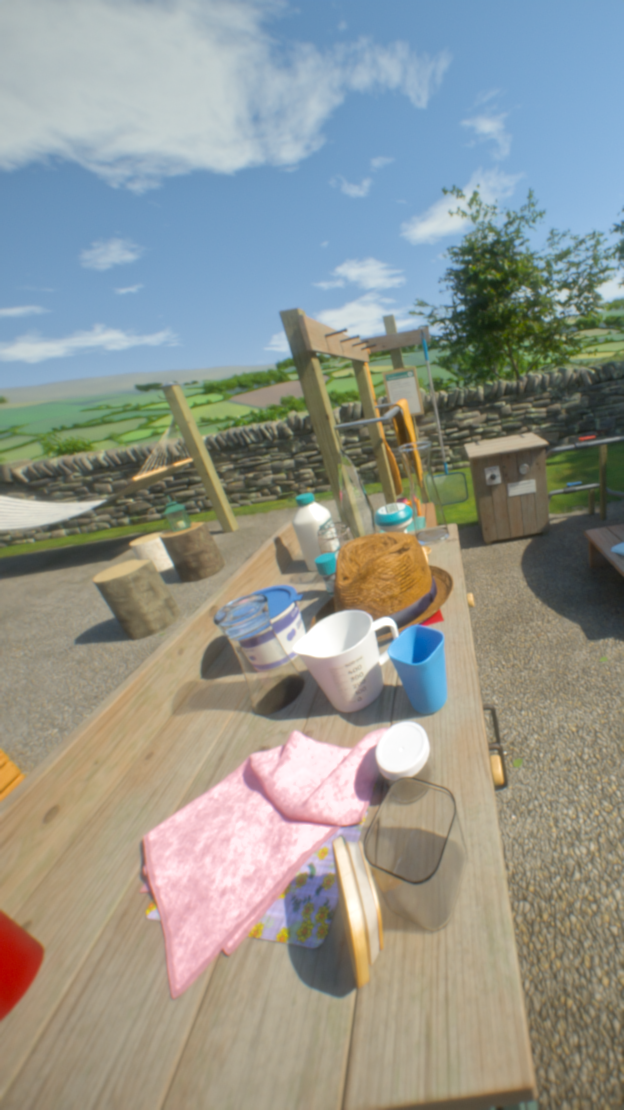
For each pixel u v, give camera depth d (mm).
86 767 423
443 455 2820
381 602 627
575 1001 767
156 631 2389
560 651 1677
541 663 1630
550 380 4886
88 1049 263
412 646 498
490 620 1963
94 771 431
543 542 2692
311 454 5043
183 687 577
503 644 1779
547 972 809
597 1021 740
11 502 4303
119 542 4515
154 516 5190
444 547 931
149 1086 244
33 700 1968
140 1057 255
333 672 464
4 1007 282
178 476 5095
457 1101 224
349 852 292
